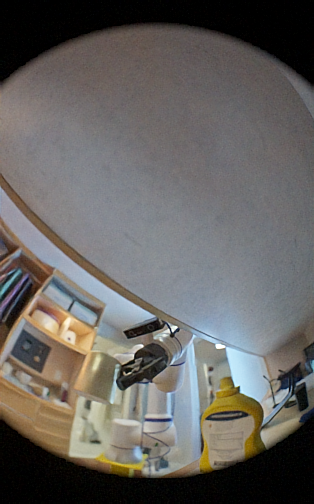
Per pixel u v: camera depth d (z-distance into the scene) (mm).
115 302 1545
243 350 403
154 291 195
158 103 76
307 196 102
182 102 74
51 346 962
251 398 75
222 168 108
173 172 114
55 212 136
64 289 1395
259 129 76
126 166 112
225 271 172
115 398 1240
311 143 57
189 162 108
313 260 157
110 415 969
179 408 797
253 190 115
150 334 307
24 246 1157
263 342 388
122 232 149
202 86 59
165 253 161
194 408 734
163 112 82
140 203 132
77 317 1164
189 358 1310
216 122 82
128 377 154
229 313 229
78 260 170
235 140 90
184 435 443
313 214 112
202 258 163
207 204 128
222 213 132
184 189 122
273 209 122
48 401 359
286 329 349
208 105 73
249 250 154
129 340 1979
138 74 54
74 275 1353
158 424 286
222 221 137
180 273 176
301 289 203
